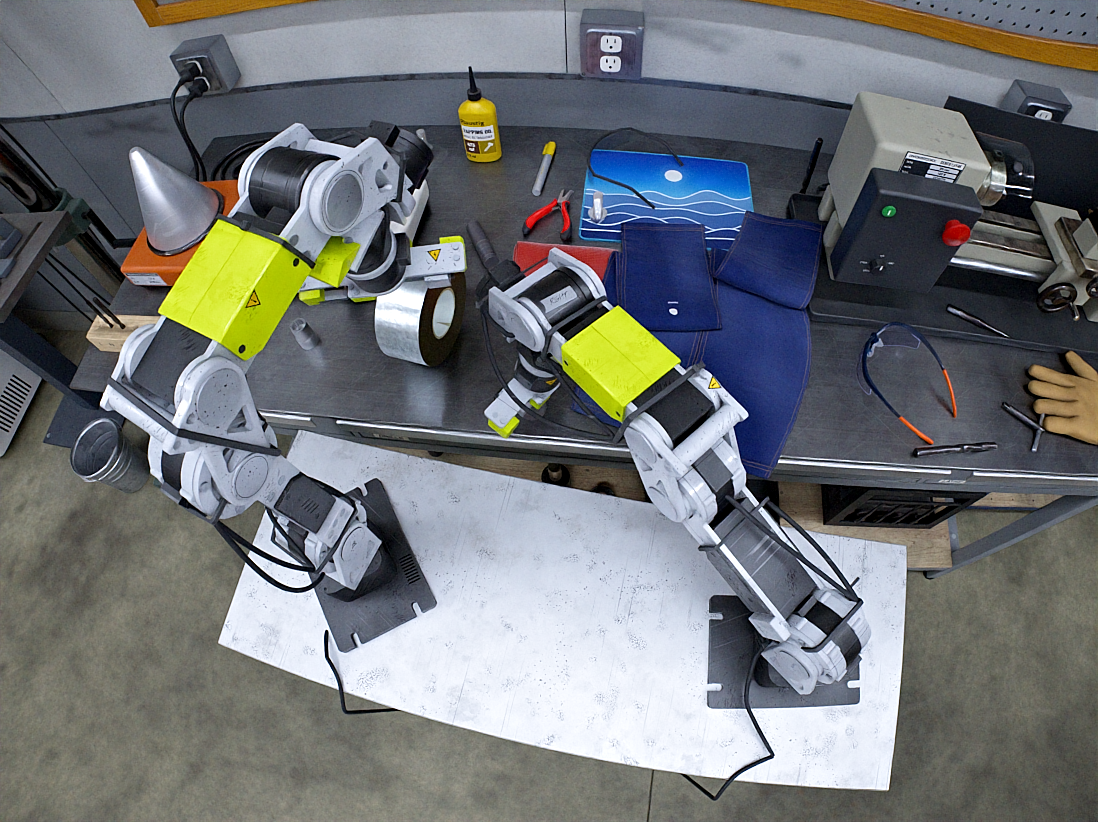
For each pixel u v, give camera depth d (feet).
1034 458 2.368
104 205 4.399
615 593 2.106
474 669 1.981
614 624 2.051
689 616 2.055
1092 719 4.095
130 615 4.852
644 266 2.850
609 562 2.163
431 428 2.555
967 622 4.659
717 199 3.171
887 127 2.089
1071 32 2.271
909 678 4.469
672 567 2.146
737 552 1.601
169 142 3.758
